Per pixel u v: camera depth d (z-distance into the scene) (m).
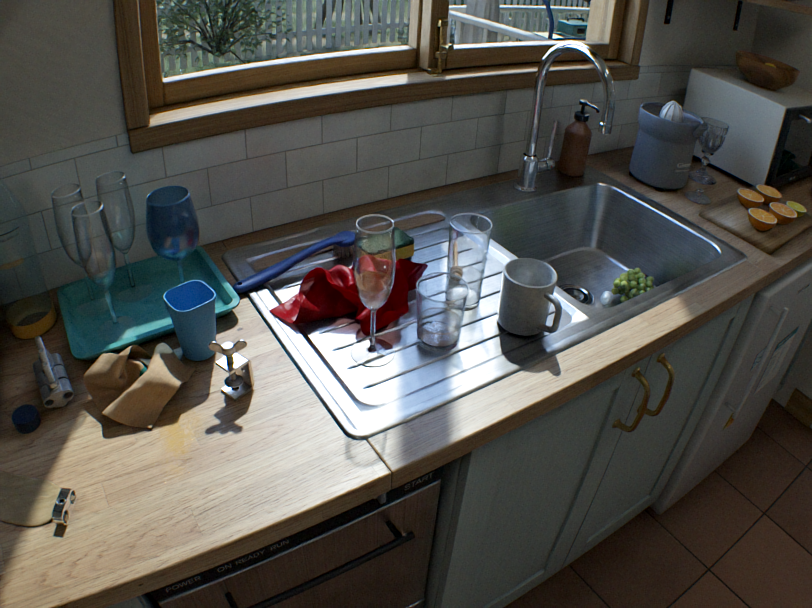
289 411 0.765
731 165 1.506
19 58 0.736
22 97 0.770
